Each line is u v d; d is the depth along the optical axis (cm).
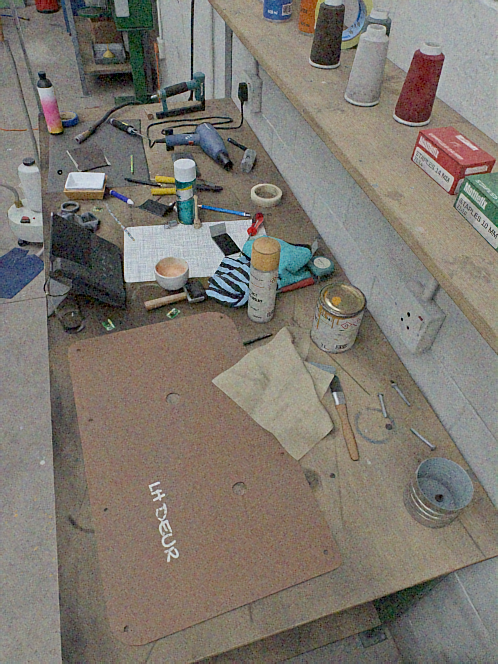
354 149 73.3
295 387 108.2
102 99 409.3
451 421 103.5
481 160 63.6
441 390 104.9
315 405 104.0
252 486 93.2
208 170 170.1
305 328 121.6
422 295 100.7
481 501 93.7
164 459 96.1
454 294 54.2
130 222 147.9
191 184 138.2
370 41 76.7
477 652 110.8
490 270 55.6
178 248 140.3
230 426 101.8
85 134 179.1
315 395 105.4
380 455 99.3
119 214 150.3
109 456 95.9
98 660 73.9
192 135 174.2
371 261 123.3
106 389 106.5
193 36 242.8
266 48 100.4
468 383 95.7
